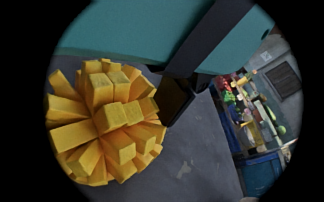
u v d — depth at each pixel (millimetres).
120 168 67
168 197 107
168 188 113
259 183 1532
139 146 72
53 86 57
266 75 2797
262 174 1549
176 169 132
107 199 74
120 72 72
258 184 1537
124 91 71
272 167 1487
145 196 94
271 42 2849
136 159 77
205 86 79
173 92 82
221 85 1896
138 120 67
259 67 3011
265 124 2614
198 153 174
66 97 65
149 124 91
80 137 58
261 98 2015
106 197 74
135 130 78
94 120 68
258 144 1584
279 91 2511
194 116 219
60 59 96
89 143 61
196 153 171
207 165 174
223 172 195
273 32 2814
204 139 204
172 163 132
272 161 1505
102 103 66
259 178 1560
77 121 64
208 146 202
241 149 1388
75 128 57
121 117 60
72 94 66
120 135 69
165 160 128
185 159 150
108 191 77
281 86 2506
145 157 80
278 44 2687
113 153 60
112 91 65
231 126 1564
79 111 63
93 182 58
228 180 194
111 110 58
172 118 87
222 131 276
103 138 66
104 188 77
